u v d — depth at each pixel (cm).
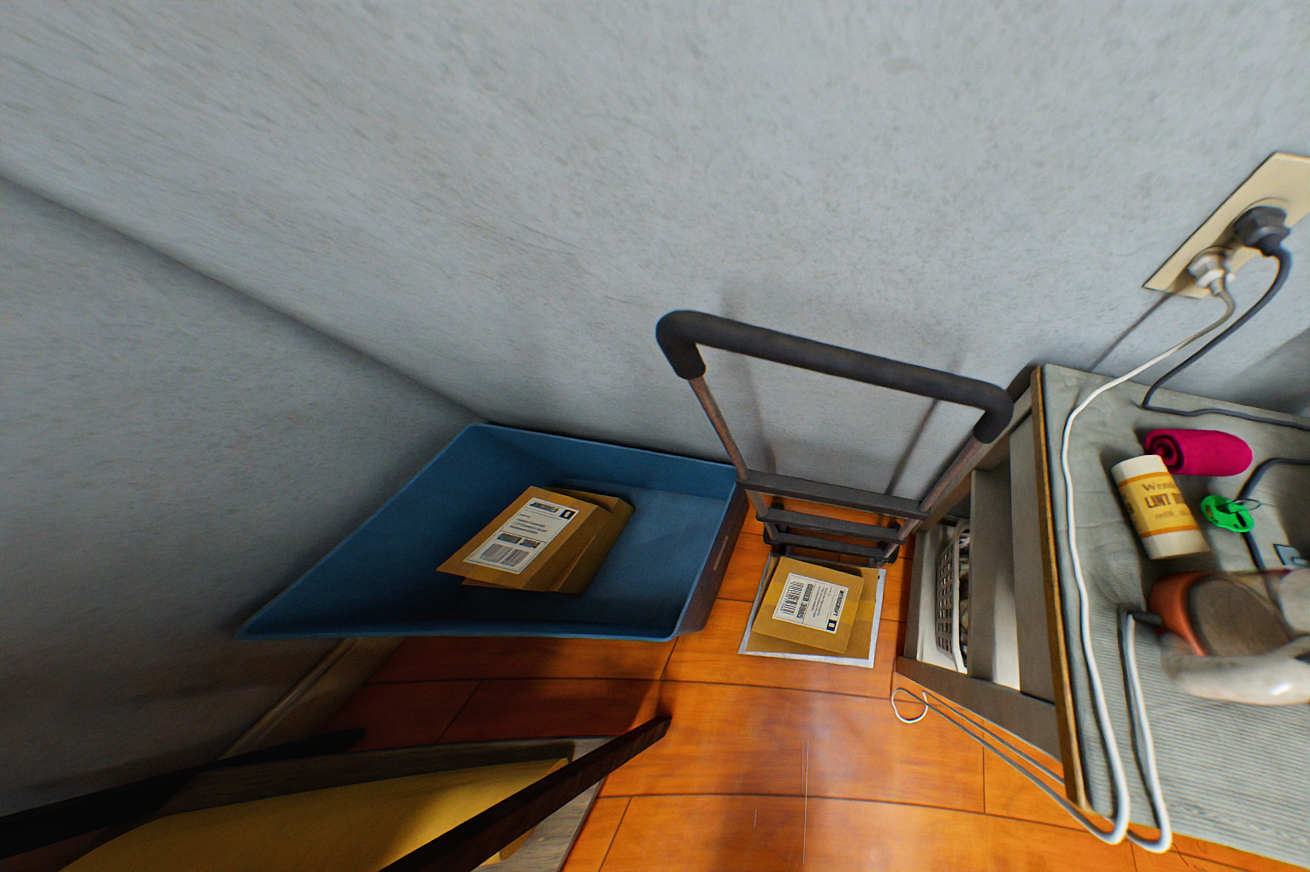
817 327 53.8
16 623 61.4
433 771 72.2
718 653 100.5
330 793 66.2
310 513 76.3
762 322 54.3
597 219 44.3
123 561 64.8
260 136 44.6
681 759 91.1
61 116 47.6
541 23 32.0
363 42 35.9
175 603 68.9
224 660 74.5
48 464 59.5
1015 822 98.9
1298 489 48.5
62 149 50.8
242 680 76.9
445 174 43.5
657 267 48.6
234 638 74.4
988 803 99.1
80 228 58.2
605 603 100.7
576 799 72.8
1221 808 31.2
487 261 52.5
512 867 69.3
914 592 108.9
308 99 40.6
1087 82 29.6
